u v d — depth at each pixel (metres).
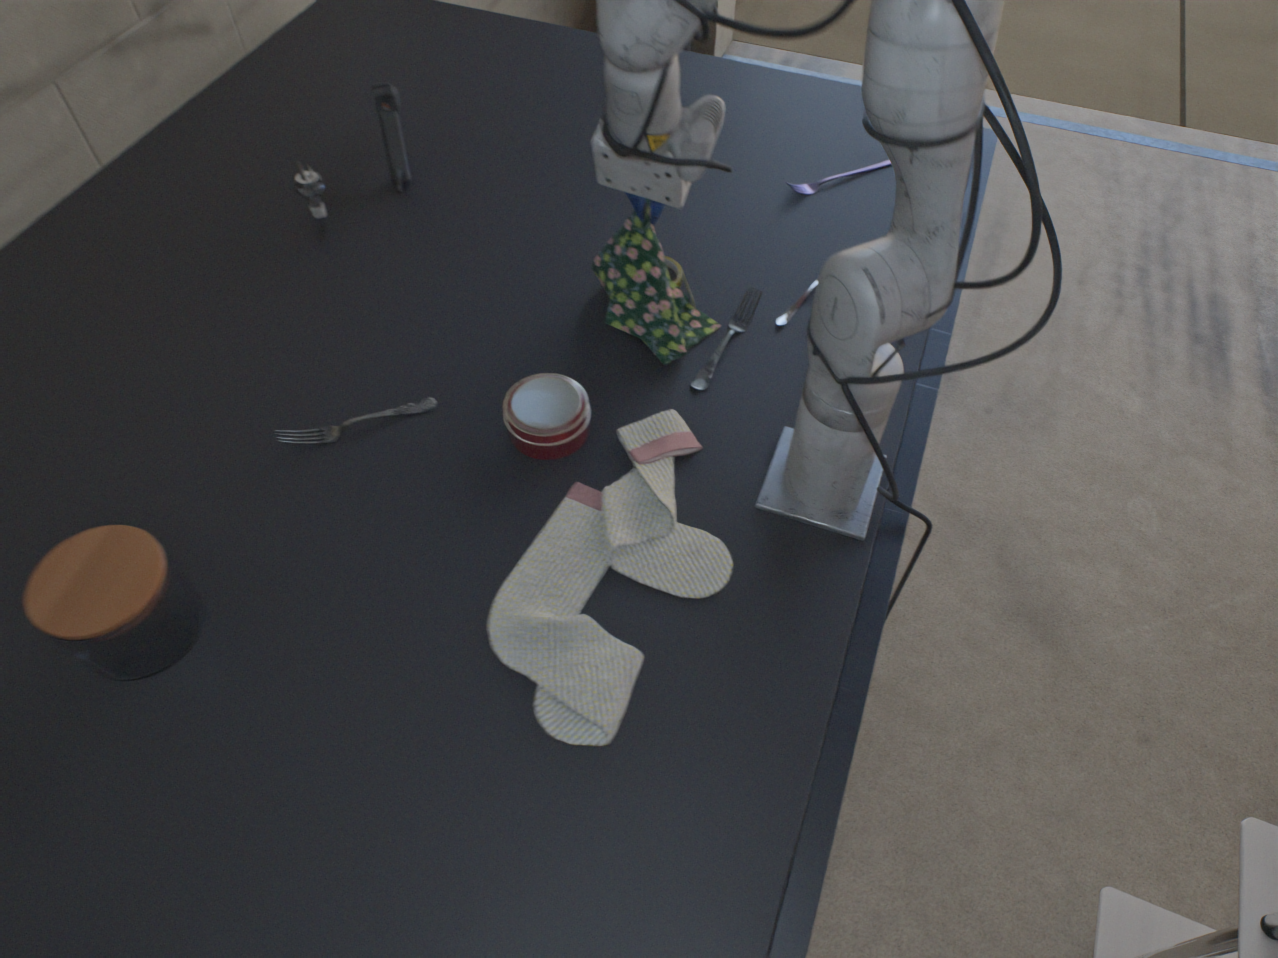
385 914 0.746
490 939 0.736
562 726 0.842
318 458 1.040
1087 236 2.749
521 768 0.822
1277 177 2.946
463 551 0.964
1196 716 1.811
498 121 1.471
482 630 0.907
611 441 1.059
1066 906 1.593
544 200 1.343
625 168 0.926
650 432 1.048
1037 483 2.168
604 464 1.038
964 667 1.872
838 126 1.471
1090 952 1.549
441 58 1.592
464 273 1.240
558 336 1.166
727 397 1.104
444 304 1.201
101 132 1.453
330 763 0.823
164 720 0.846
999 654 1.891
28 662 0.881
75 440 1.053
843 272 0.749
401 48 1.612
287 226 1.299
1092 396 2.343
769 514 0.997
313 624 0.909
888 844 1.655
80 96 1.399
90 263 1.246
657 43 0.701
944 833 1.668
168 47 1.528
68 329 1.166
